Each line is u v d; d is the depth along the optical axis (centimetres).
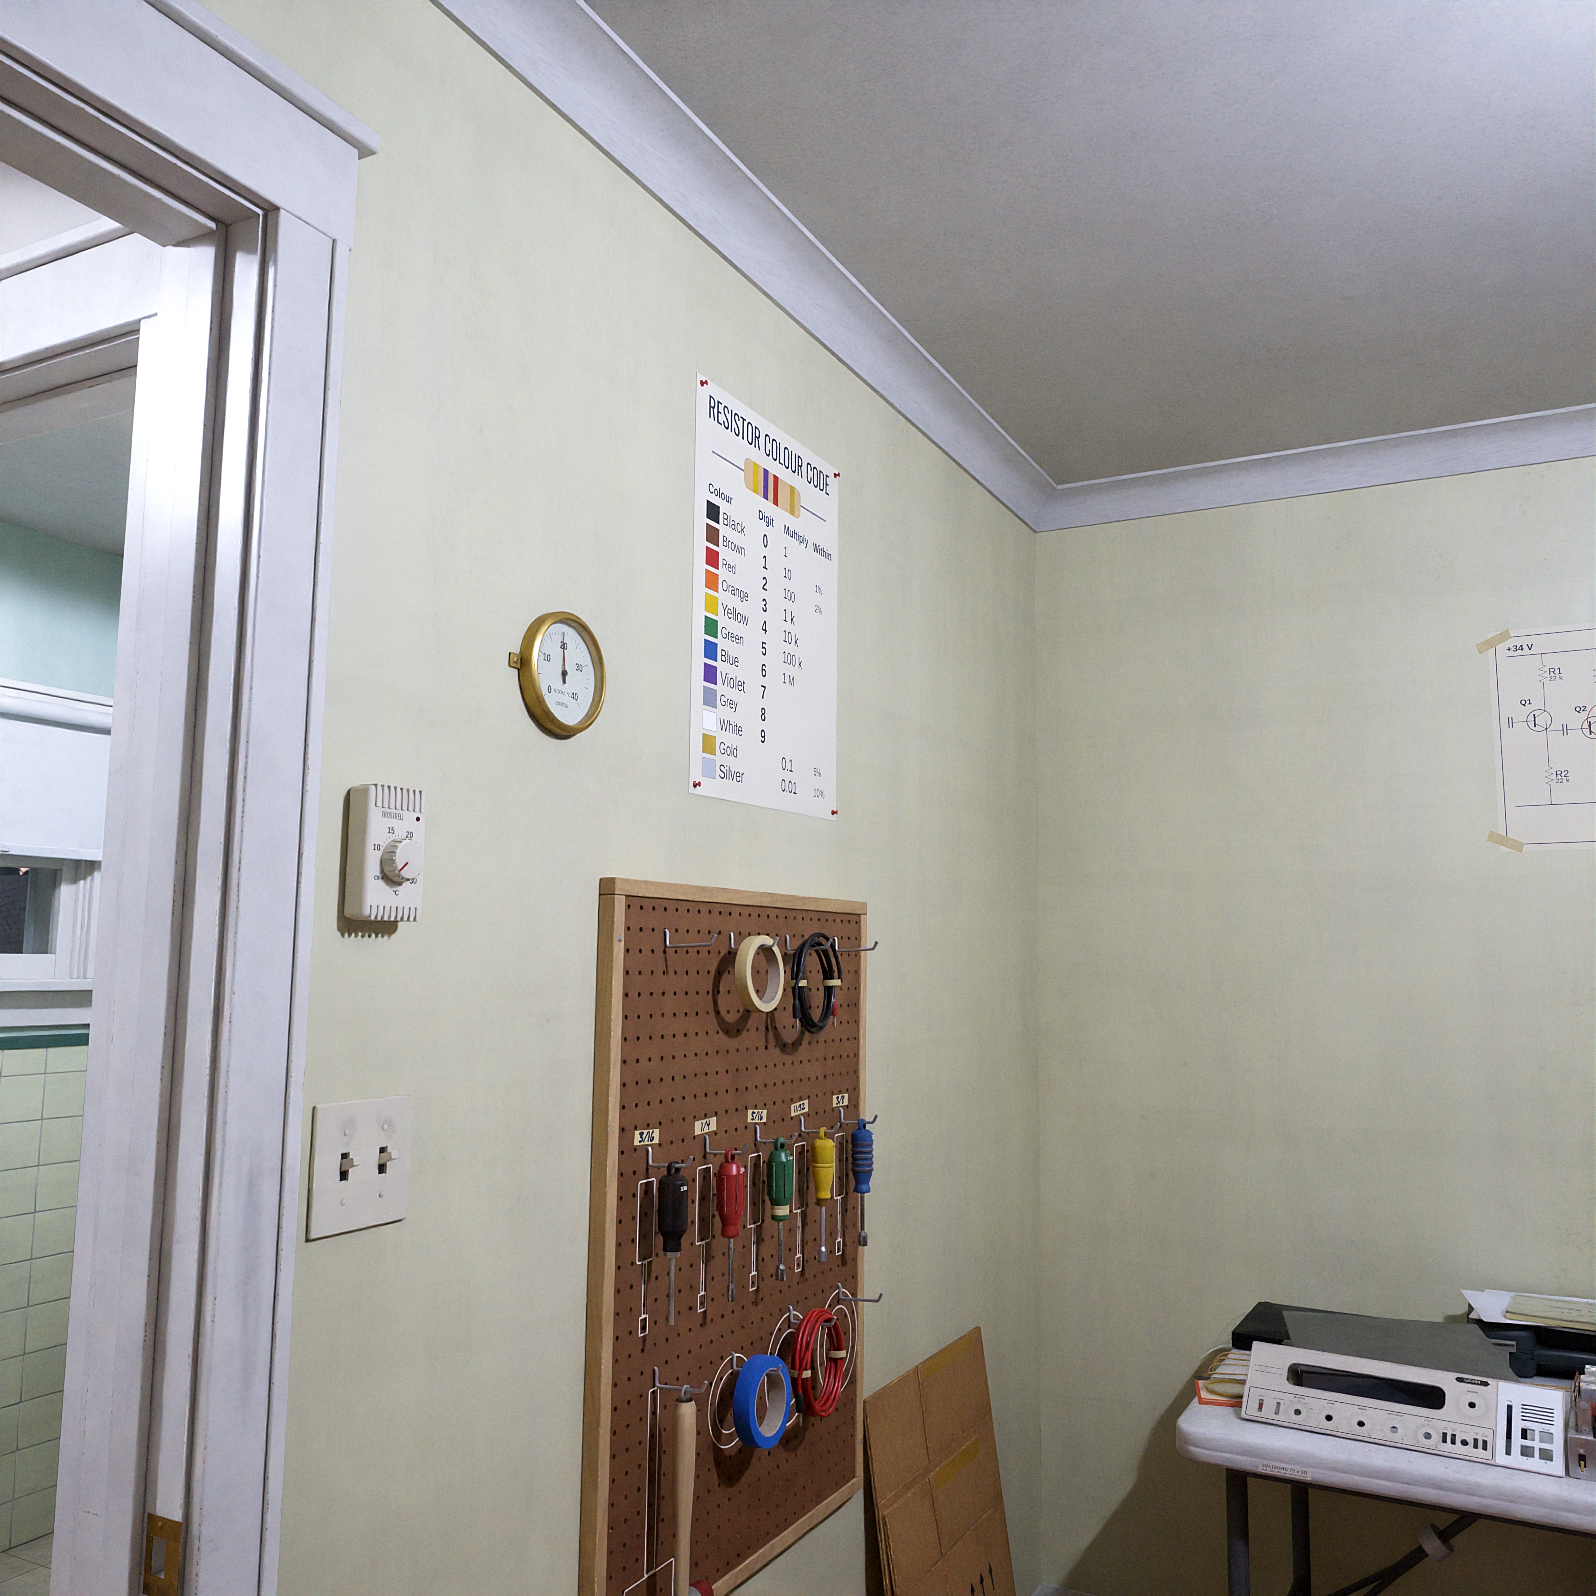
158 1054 111.0
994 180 181.9
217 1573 106.7
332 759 122.7
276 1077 113.7
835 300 211.6
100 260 143.5
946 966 249.9
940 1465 229.1
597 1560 147.9
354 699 125.3
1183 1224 276.3
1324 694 274.6
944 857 251.2
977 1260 257.5
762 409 196.6
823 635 210.7
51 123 105.5
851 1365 205.3
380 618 128.6
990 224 192.8
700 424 181.1
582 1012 153.5
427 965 132.2
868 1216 216.5
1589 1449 180.3
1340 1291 261.6
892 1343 222.5
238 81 114.5
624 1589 152.6
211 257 118.8
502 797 143.0
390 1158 124.4
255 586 114.2
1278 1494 262.8
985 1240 261.6
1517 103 164.3
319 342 121.2
